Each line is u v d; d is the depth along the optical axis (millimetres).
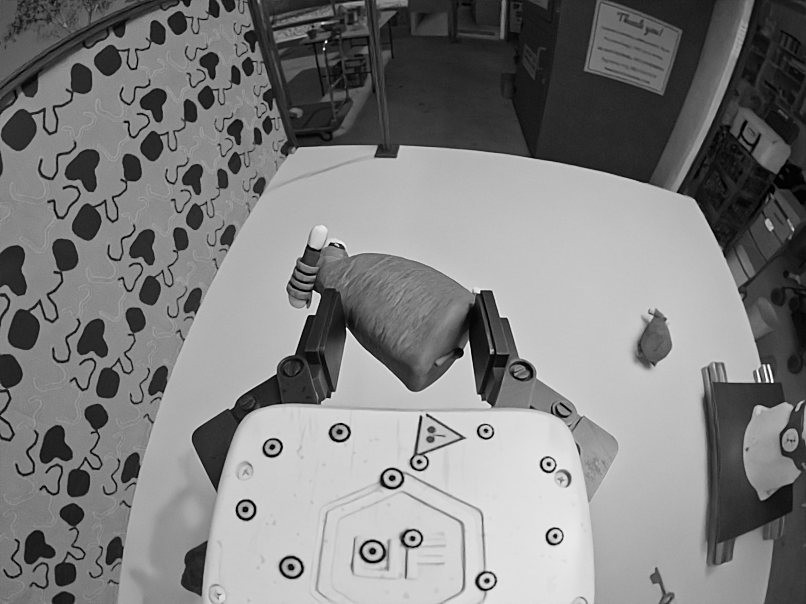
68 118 236
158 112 397
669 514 318
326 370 128
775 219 1322
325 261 182
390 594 50
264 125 727
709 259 568
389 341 142
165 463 441
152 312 480
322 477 71
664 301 524
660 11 873
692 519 299
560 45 1338
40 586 144
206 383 520
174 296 534
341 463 74
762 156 897
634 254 592
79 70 219
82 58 214
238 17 488
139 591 301
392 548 57
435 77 3255
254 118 678
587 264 587
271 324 575
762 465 243
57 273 280
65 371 298
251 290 621
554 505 62
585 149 1915
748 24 496
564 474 70
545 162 776
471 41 4362
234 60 537
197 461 444
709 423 376
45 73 169
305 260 178
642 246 603
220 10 428
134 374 440
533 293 563
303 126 2418
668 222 640
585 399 450
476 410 86
